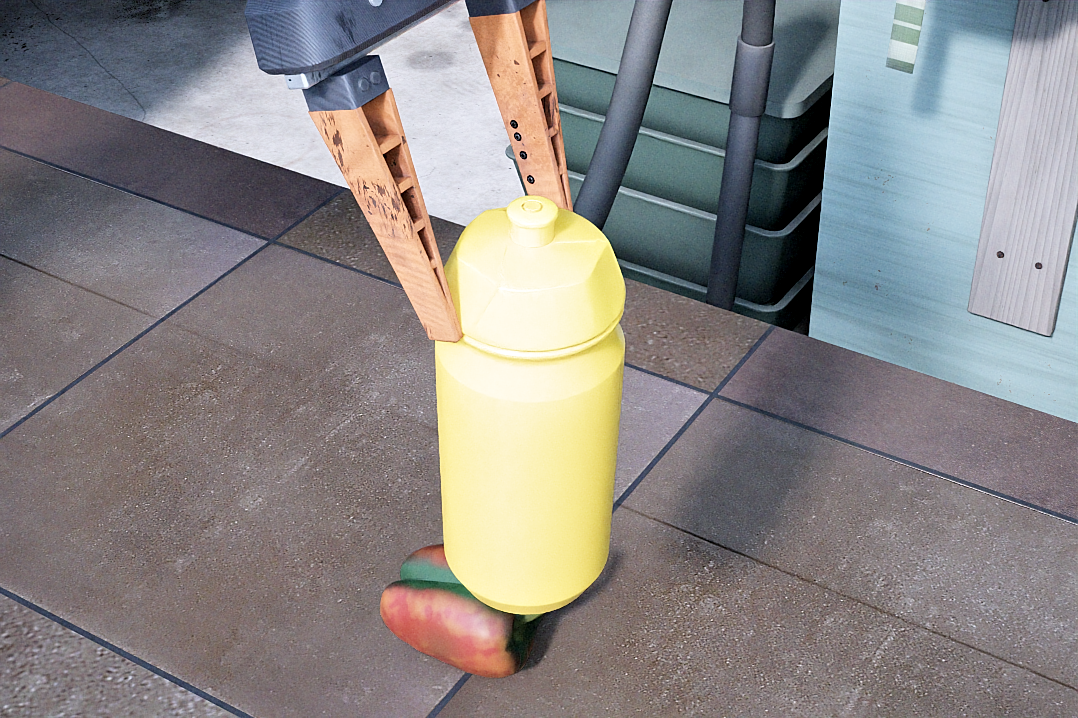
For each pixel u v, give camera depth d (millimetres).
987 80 1615
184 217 1368
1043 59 1551
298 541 1045
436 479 1091
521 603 686
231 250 1325
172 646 974
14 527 1061
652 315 1240
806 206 1941
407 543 1042
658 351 1202
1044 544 1029
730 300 1871
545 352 602
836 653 959
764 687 939
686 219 1958
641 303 1253
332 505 1072
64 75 3175
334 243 1330
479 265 602
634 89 1441
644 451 1111
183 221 1363
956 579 1006
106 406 1162
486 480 645
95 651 972
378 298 1265
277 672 955
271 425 1141
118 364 1203
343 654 966
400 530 1052
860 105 1709
